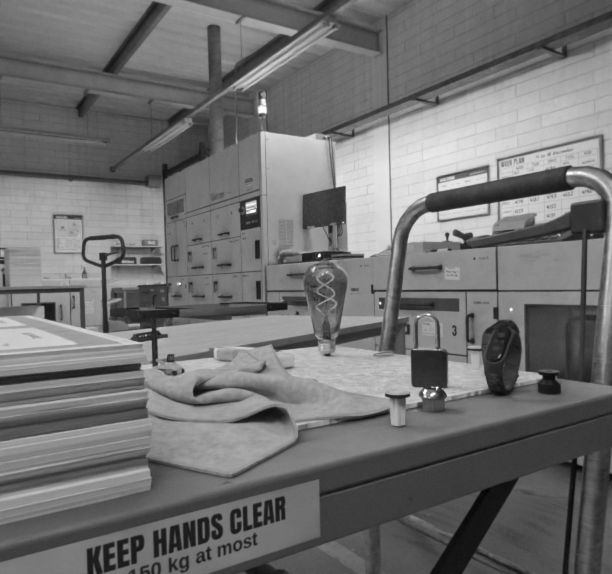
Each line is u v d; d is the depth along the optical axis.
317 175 4.837
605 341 0.634
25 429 0.282
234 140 9.394
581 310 0.662
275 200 4.609
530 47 4.343
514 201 4.873
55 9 5.836
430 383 0.556
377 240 6.403
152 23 5.911
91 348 0.298
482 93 5.124
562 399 0.509
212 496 0.306
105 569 0.274
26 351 0.288
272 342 1.306
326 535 0.347
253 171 4.650
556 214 4.547
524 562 1.654
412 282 3.141
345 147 6.861
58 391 0.289
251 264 4.736
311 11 5.716
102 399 0.296
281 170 4.639
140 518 0.284
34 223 8.722
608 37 4.154
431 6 5.608
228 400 0.480
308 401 0.484
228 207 5.072
